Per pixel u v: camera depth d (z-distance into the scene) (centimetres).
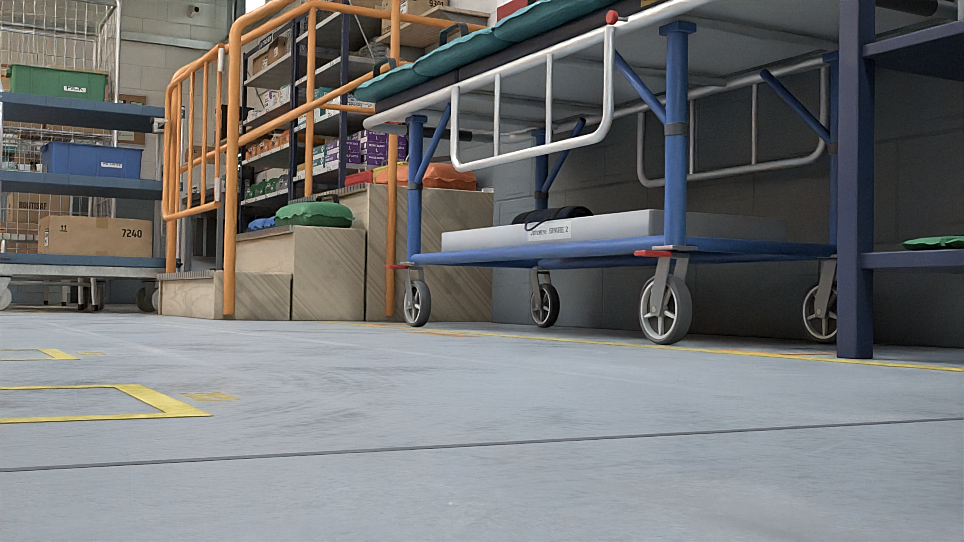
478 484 45.8
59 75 466.5
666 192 206.2
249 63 962.1
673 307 205.9
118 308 639.6
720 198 282.9
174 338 198.9
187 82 1020.9
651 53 244.2
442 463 51.6
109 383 94.9
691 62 252.5
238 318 366.9
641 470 50.5
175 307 422.1
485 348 179.3
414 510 39.9
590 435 63.5
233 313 364.2
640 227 221.8
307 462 51.1
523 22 243.7
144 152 1001.0
